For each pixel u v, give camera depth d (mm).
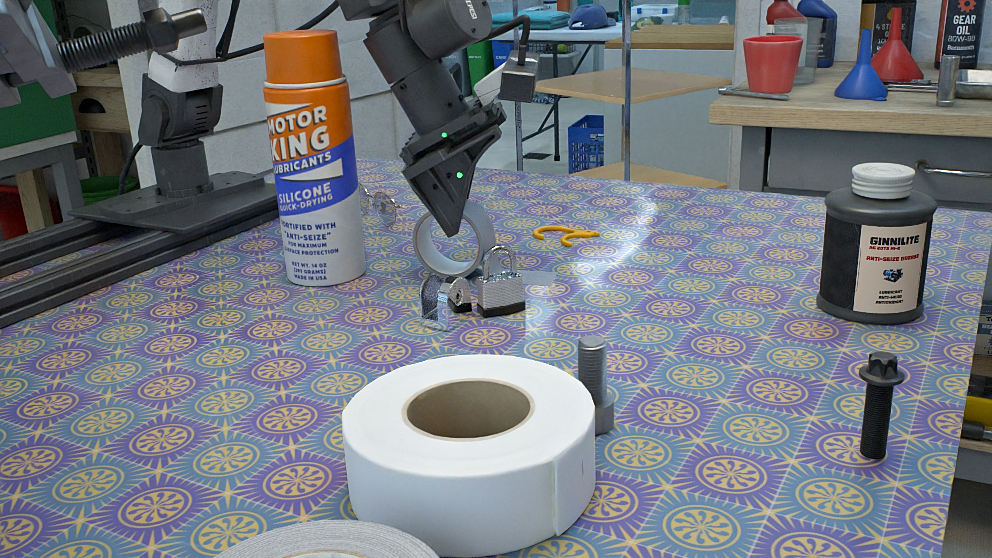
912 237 769
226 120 2068
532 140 5546
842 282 800
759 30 2153
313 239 923
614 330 808
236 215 1120
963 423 1718
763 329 797
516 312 856
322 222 918
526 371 620
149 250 1012
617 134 3388
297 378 746
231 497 589
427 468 511
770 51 1690
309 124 884
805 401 674
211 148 2063
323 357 782
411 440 540
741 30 2163
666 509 557
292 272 949
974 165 1555
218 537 550
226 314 883
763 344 768
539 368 623
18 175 2944
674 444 626
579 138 4449
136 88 1868
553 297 887
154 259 1019
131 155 1176
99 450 652
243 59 2097
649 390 701
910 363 724
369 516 543
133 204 1100
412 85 867
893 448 610
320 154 896
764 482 579
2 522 574
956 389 681
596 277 933
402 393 597
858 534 526
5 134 2388
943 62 1526
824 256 820
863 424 598
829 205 797
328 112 887
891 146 1604
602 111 6332
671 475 591
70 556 539
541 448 526
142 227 1064
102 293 952
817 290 875
